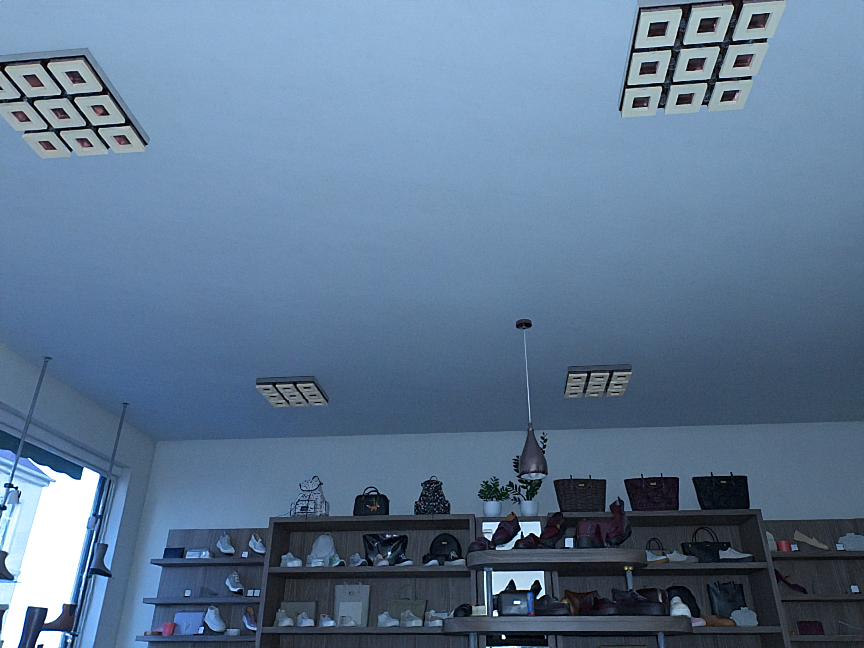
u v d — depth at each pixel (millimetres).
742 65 2280
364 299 3875
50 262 3525
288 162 2812
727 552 5097
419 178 2903
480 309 3981
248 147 2731
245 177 2900
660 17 2082
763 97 2481
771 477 5658
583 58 2323
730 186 2945
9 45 2281
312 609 5344
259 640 5008
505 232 3266
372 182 2928
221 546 5698
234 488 6098
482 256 3460
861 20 2182
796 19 2179
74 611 4649
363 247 3388
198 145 2721
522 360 4653
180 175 2890
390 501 5896
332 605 5516
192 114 2567
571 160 2796
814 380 4966
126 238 3323
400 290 3780
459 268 3566
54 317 4091
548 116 2570
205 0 2123
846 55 2308
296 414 5687
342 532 5784
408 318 4088
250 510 5988
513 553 3384
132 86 2443
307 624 5047
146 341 4395
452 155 2770
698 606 5106
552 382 5018
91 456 5496
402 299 3874
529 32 2228
